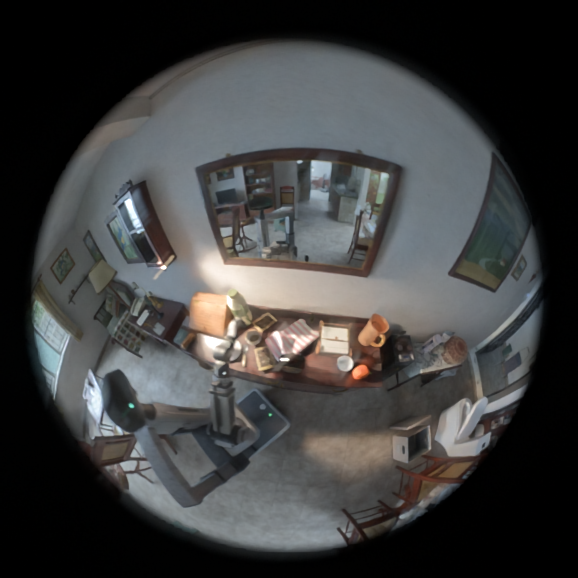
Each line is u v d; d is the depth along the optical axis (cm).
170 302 122.1
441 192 25.9
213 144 30.5
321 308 90.5
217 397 50.1
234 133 27.9
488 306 48.1
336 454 85.0
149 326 102.6
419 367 80.3
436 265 48.6
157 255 62.2
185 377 138.5
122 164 24.4
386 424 96.7
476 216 21.8
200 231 61.2
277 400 128.3
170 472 14.1
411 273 56.8
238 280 84.3
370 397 121.2
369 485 48.8
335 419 111.1
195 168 35.6
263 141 30.5
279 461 83.8
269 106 20.2
